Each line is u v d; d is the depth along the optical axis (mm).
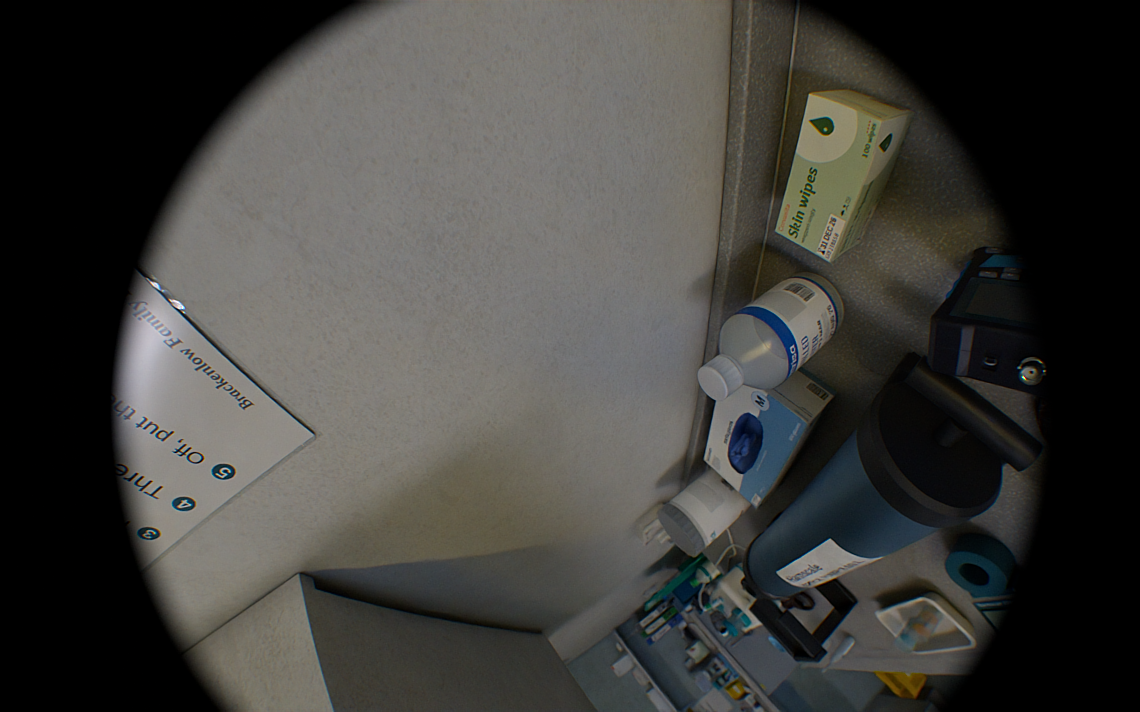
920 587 352
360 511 263
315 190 124
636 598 1838
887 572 400
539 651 795
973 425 167
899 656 443
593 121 176
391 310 185
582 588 886
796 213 226
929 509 182
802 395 356
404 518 302
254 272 127
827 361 342
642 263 278
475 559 433
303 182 118
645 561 1164
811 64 181
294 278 141
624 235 248
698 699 2171
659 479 653
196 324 120
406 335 200
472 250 191
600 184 209
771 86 199
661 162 221
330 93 102
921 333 234
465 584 465
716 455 542
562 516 501
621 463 502
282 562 239
